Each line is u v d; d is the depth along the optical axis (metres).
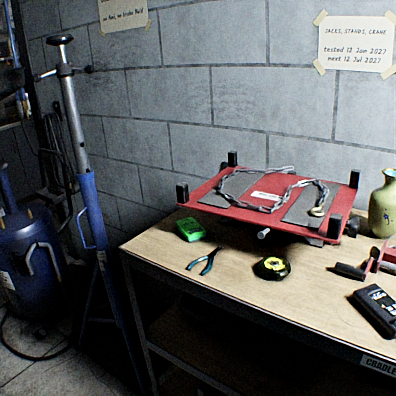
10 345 1.710
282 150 1.092
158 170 1.508
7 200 1.553
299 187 0.909
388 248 0.747
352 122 0.909
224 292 0.719
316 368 0.818
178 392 1.233
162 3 1.117
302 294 0.689
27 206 1.680
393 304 0.598
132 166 1.611
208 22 1.047
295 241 0.871
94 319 1.575
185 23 1.100
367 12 0.752
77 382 1.498
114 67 1.404
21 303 1.660
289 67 0.954
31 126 3.237
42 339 1.753
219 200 0.860
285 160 1.101
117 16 1.266
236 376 0.903
